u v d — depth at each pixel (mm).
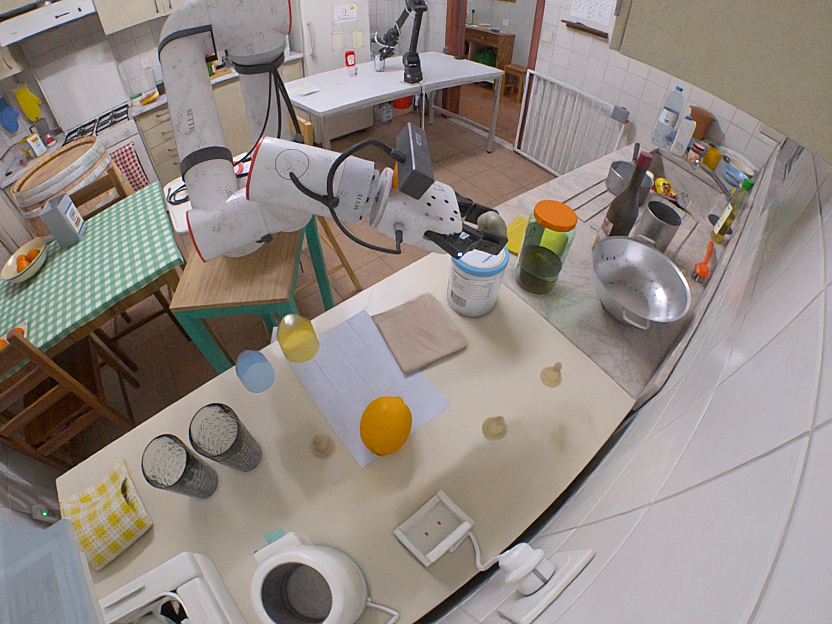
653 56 309
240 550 425
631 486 294
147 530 418
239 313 814
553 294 774
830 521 61
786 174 902
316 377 618
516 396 602
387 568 427
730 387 239
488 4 3580
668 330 715
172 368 1597
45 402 805
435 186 457
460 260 622
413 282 760
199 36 420
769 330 226
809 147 218
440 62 2441
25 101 1417
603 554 211
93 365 1082
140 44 1794
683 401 358
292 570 383
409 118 3405
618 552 193
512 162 2863
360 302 725
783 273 269
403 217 406
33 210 1164
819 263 187
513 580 235
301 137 383
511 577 237
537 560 239
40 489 878
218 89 2073
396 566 429
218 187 426
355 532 459
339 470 518
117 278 969
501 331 686
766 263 366
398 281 761
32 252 970
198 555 373
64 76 1522
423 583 414
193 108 410
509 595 293
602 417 572
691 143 1470
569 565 227
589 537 271
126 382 1522
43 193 1147
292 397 593
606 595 153
